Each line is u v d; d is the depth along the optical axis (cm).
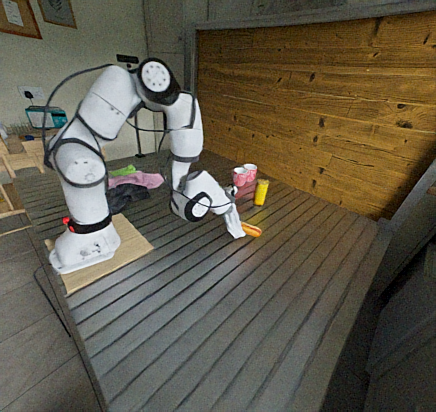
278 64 119.9
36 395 98.7
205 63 156.0
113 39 201.7
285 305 66.5
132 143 258.1
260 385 49.2
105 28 194.6
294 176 136.1
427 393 63.8
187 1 173.5
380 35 89.0
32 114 173.0
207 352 53.8
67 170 52.3
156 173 131.2
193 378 49.2
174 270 74.3
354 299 70.6
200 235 91.1
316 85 110.0
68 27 178.3
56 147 56.3
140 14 209.0
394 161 98.4
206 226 96.5
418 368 73.6
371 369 104.6
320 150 119.3
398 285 137.4
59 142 56.7
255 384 49.3
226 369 51.1
